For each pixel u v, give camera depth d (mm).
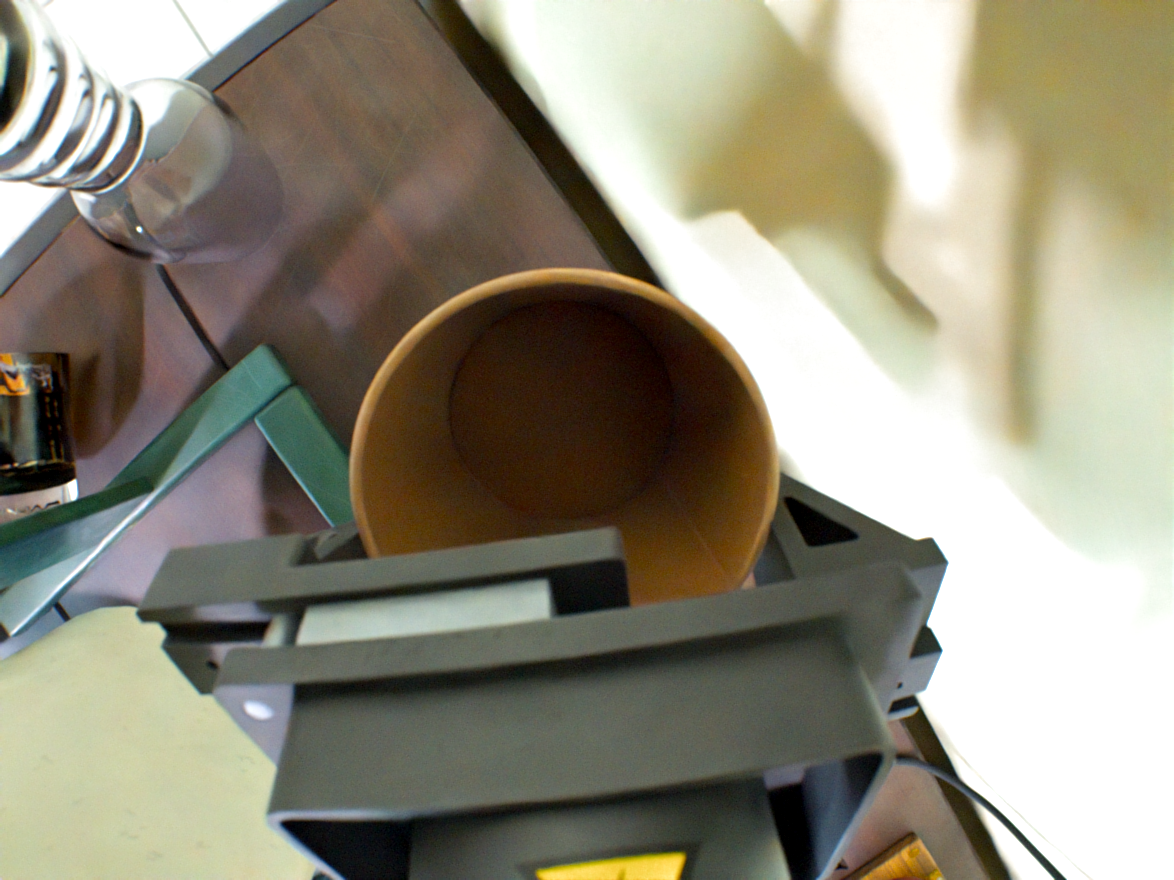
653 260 338
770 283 216
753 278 227
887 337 165
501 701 80
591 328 196
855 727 70
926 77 91
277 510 333
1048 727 206
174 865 132
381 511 137
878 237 138
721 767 69
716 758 70
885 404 192
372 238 318
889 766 73
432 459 179
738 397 135
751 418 133
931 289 132
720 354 126
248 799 175
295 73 300
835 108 120
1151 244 70
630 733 74
